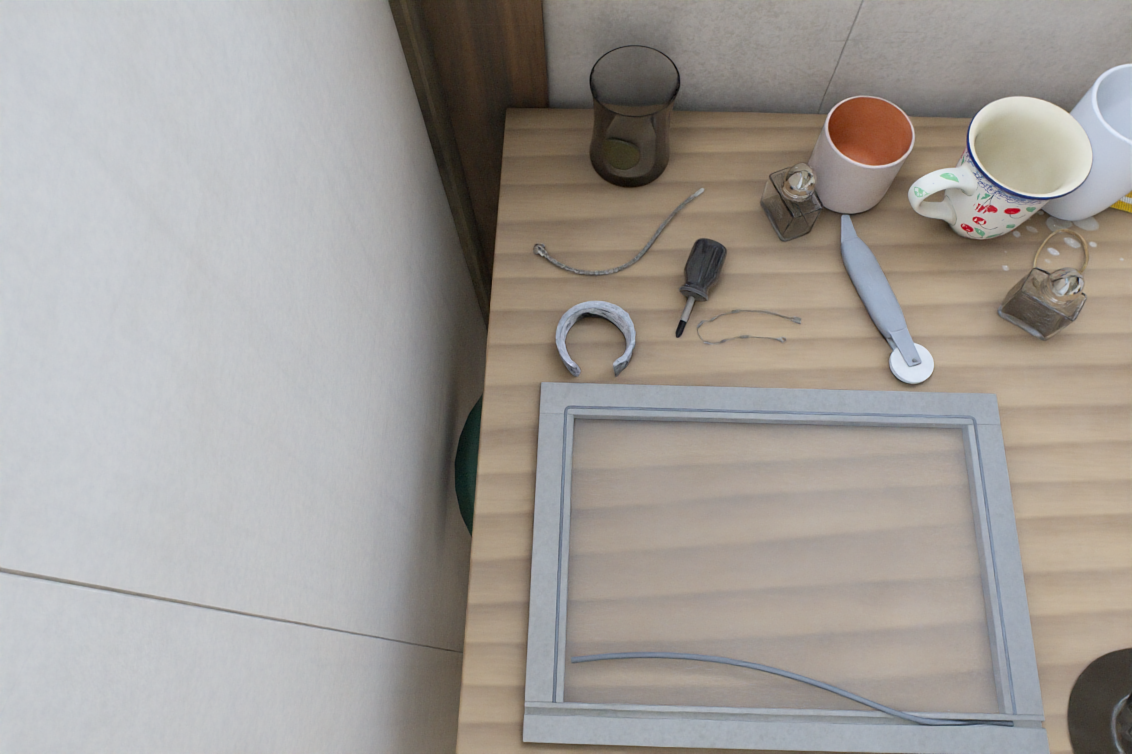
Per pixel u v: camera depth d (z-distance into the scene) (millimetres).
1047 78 751
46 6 240
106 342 274
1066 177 644
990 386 689
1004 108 656
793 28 704
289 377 441
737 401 674
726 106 805
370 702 617
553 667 602
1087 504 652
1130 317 710
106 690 278
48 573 247
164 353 312
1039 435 673
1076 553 638
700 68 755
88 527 267
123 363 285
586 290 724
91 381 267
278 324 424
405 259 696
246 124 378
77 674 262
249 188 383
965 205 680
